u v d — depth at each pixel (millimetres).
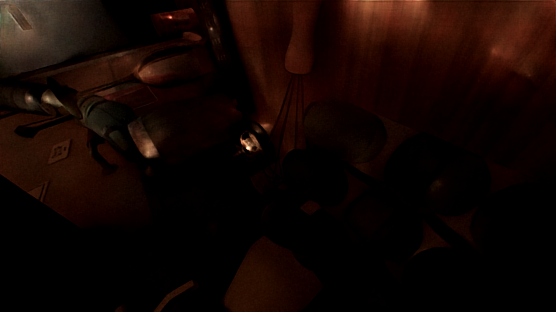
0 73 1718
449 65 100
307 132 80
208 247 364
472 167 63
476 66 92
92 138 563
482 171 62
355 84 150
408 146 73
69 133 821
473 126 104
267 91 257
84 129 832
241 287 181
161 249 375
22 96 447
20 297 235
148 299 311
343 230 112
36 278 269
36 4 1667
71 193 527
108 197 499
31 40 1747
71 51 1947
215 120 348
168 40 2415
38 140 809
